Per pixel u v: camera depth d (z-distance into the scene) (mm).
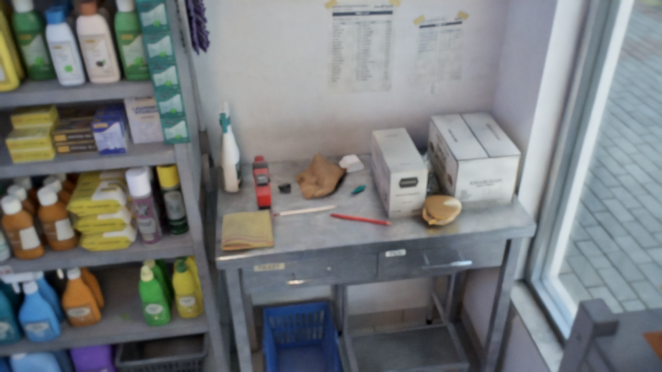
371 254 1592
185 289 1746
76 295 1726
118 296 1898
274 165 1847
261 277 1581
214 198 1921
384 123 1856
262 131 1808
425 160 1648
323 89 1759
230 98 1732
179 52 1443
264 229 1568
